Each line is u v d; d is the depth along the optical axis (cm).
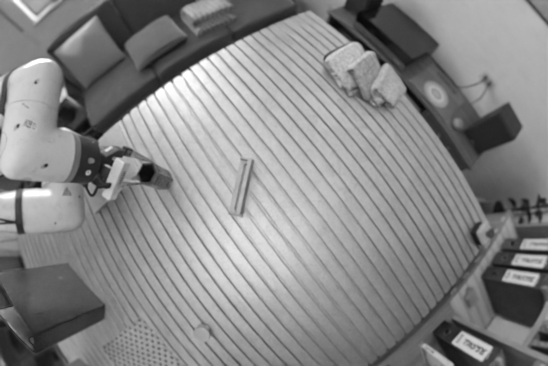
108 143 64.6
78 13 86.0
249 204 63.0
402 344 64.1
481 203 119.3
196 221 62.0
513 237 70.2
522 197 90.6
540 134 62.6
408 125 67.9
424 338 63.9
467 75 89.4
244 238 61.4
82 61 101.0
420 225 62.3
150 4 111.1
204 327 54.4
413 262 61.4
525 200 78.2
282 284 59.5
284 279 59.7
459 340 50.4
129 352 53.8
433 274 60.4
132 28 119.7
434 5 76.3
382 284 59.4
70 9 78.5
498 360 34.3
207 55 135.9
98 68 112.9
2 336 77.5
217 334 56.5
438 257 60.6
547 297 36.2
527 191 85.1
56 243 59.4
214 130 66.6
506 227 71.1
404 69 93.1
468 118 93.4
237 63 71.0
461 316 64.9
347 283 59.5
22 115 17.6
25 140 18.2
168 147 65.6
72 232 60.4
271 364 56.1
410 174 65.0
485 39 64.7
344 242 61.5
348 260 60.6
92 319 49.3
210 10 113.8
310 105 68.4
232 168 65.9
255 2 133.1
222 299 58.5
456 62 90.7
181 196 63.1
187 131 66.5
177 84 69.6
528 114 65.0
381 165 65.3
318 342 56.4
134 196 63.5
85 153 30.4
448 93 95.2
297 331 57.1
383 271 60.0
